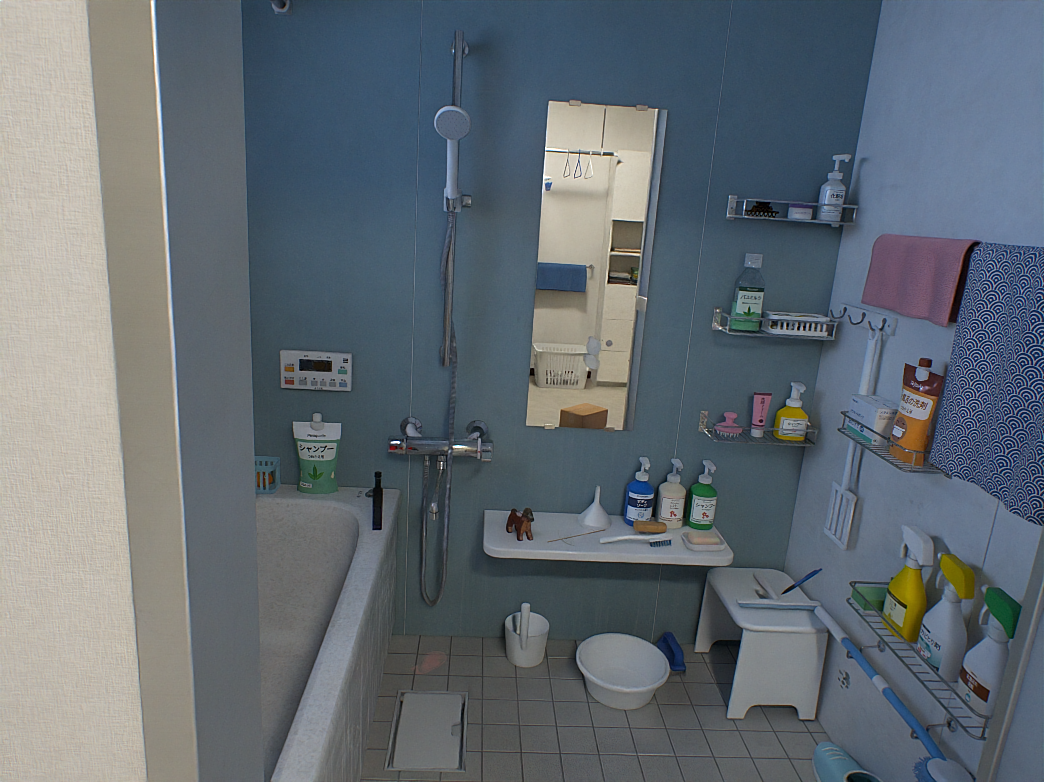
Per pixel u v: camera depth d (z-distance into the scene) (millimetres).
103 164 307
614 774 1774
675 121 1928
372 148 1914
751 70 1903
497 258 2001
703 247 2016
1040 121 1315
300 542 2046
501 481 2169
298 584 2068
